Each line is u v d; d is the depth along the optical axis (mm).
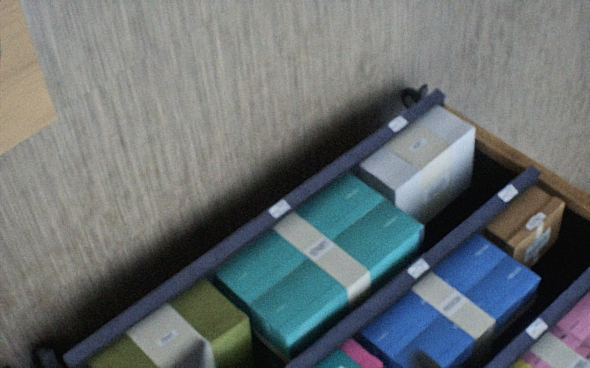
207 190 2294
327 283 2134
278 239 2234
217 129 2200
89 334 2265
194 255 2396
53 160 1889
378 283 2214
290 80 2293
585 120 3759
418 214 2466
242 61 2135
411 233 2212
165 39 1932
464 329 2096
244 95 2203
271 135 2357
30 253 1980
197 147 2184
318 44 2294
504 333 2206
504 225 2296
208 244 2413
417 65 2656
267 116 2305
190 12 1940
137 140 2032
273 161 2420
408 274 2172
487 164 2532
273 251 2211
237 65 2130
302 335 2089
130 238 2186
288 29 2187
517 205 2334
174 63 1987
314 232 2237
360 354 2071
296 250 2207
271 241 2232
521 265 2202
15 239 1927
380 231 2224
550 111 3466
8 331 2055
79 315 2201
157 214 2210
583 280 2143
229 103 2181
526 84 3205
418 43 2600
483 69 2936
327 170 2333
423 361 179
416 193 2397
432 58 2692
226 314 2096
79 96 1849
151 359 2017
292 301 2109
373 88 2562
